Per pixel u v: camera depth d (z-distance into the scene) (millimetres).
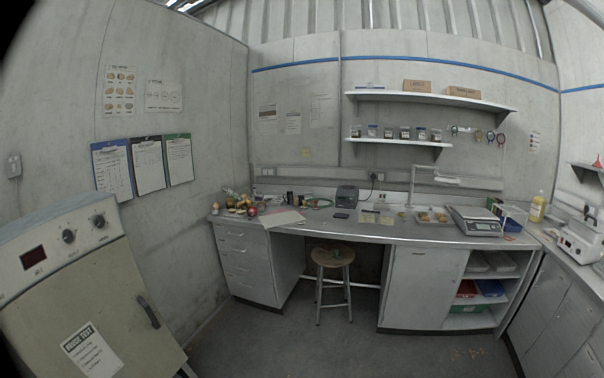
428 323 1207
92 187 576
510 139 1288
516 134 1258
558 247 763
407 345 1252
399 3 1231
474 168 1452
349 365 1132
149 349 436
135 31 562
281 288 1535
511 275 1014
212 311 1465
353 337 1374
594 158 691
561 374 337
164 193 1051
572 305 485
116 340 322
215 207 1416
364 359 1174
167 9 684
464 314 1304
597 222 555
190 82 1099
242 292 1553
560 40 695
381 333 1394
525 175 1320
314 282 2048
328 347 1287
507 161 1347
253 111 1781
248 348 1223
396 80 1421
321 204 1653
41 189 286
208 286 1447
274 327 1452
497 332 1107
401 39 1304
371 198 1715
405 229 1178
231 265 1486
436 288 1119
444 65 1280
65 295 197
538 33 879
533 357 625
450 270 1065
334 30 1455
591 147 711
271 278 1415
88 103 466
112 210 384
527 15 847
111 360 273
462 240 1004
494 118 1286
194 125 1226
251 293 1524
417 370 1030
